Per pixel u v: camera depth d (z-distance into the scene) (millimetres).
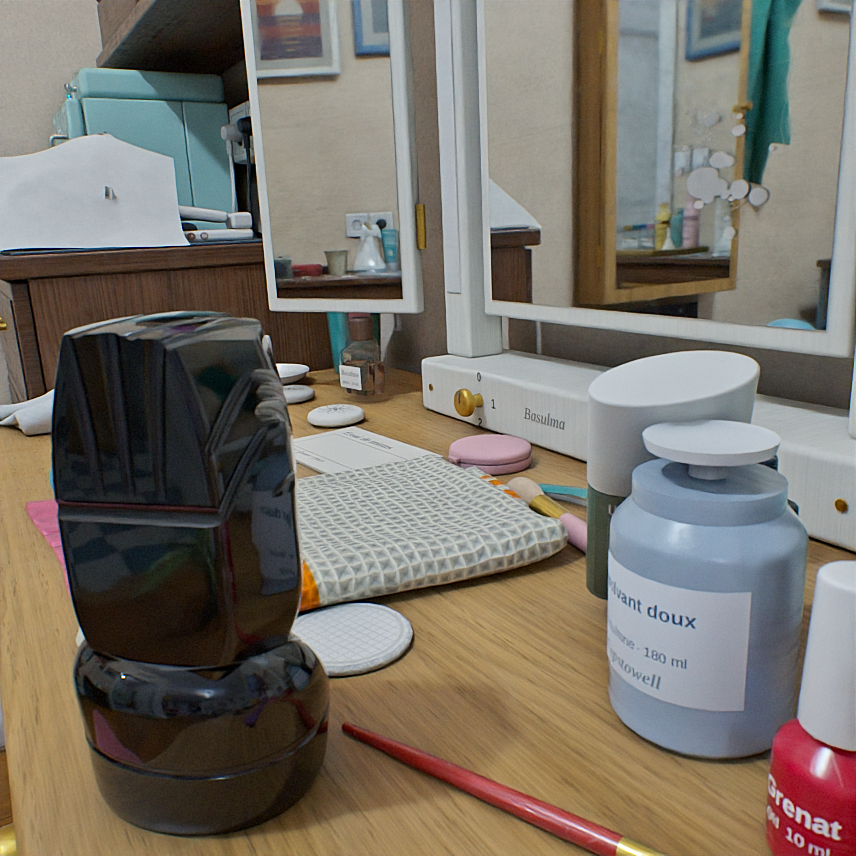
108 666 221
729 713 241
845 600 184
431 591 373
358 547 370
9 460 638
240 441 205
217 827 225
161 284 914
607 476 290
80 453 206
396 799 238
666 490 243
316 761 242
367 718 278
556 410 572
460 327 720
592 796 236
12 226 861
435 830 225
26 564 427
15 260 830
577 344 712
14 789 252
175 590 210
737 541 231
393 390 843
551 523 396
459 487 462
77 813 238
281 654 227
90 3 1351
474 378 660
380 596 371
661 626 242
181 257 916
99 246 883
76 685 228
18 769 260
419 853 217
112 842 226
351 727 269
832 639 188
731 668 237
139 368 195
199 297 940
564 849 216
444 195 703
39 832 231
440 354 924
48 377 872
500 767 250
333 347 946
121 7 1196
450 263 713
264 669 221
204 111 1274
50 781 253
